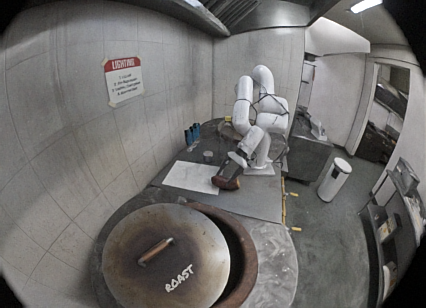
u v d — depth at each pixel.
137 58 0.534
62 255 0.293
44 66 0.180
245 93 0.657
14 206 0.133
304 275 0.815
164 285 0.297
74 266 0.337
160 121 0.853
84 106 0.383
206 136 1.165
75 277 0.320
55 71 0.227
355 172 1.923
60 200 0.331
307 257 0.966
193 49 0.972
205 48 1.158
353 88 1.832
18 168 0.166
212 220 0.564
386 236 0.426
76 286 0.303
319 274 0.761
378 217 0.739
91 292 0.381
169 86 0.843
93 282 0.272
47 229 0.256
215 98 1.639
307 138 1.467
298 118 2.087
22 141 0.176
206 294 0.284
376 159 1.986
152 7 0.432
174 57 0.794
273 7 0.789
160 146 0.913
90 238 0.460
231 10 0.752
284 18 0.821
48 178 0.284
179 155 0.936
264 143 0.702
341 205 1.390
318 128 1.378
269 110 0.674
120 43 0.420
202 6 0.545
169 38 0.682
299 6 0.654
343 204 1.394
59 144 0.318
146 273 0.322
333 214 1.311
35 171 0.232
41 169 0.256
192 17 0.647
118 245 0.391
